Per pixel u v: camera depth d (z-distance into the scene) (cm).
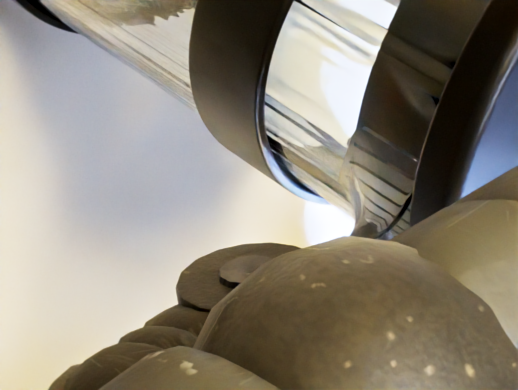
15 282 40.7
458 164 19.9
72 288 43.2
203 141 44.4
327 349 5.1
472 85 19.4
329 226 54.9
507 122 20.1
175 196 44.9
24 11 34.7
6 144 37.0
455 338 5.2
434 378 5.1
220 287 8.9
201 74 24.3
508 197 6.0
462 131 19.6
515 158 21.1
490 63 19.2
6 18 34.4
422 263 5.5
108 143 40.5
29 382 44.2
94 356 8.4
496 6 19.3
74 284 43.2
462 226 5.7
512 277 5.5
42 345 43.6
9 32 34.7
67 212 40.8
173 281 47.8
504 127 20.1
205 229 47.5
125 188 42.5
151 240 45.2
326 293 5.3
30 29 35.3
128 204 43.1
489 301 5.5
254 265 9.1
